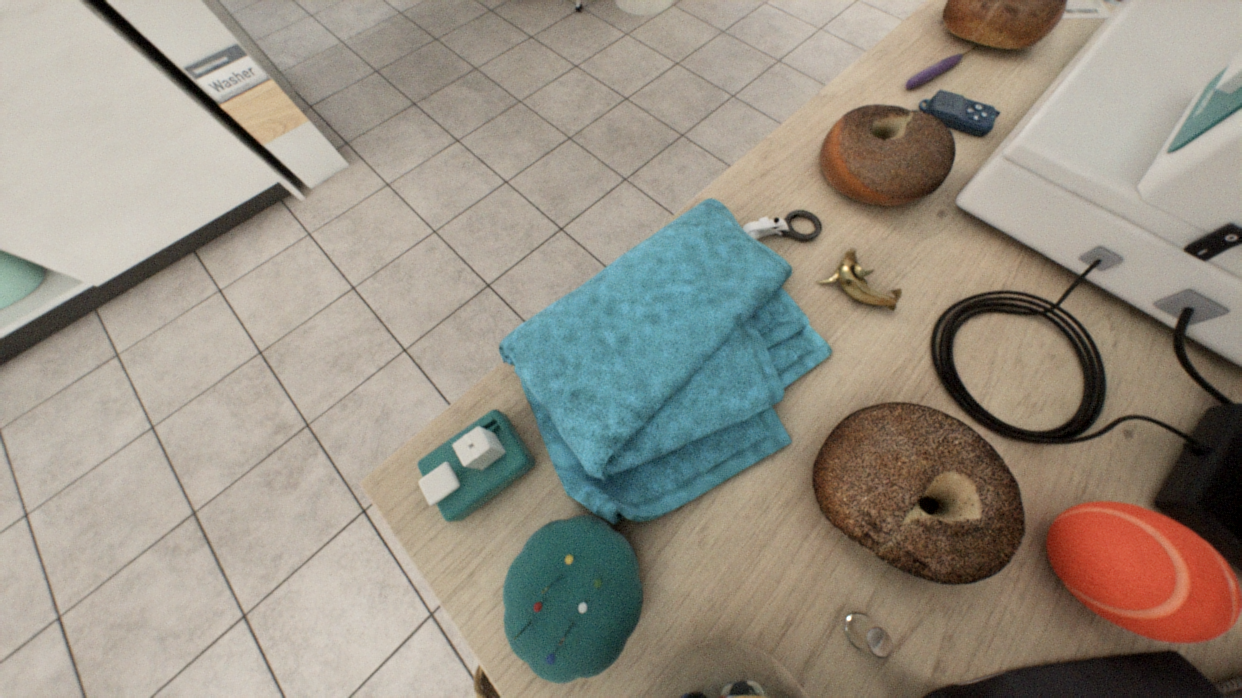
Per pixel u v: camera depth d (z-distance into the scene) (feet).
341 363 3.628
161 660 2.746
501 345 0.896
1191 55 1.018
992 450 0.755
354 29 5.764
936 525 0.686
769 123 4.803
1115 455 0.865
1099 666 0.703
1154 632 0.626
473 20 5.800
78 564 2.998
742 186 1.200
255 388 3.544
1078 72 1.001
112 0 2.831
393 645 2.756
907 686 0.712
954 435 0.752
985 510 0.698
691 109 4.931
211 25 3.228
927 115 1.119
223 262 4.115
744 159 1.245
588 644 0.625
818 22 5.621
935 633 0.743
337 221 4.308
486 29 5.703
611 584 0.661
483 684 2.090
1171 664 0.700
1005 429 0.881
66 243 3.310
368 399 3.483
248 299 3.925
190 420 3.436
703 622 0.756
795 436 0.895
